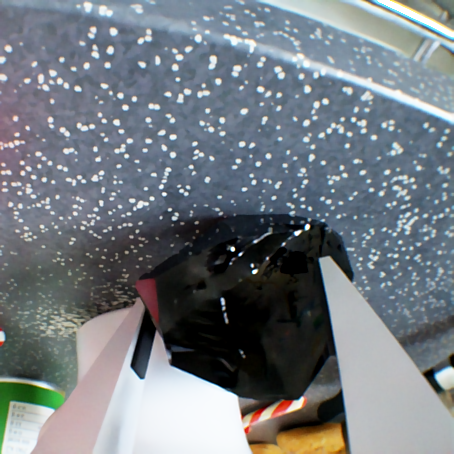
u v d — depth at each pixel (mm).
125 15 79
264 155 111
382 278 164
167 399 155
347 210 129
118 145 110
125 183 122
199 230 140
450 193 118
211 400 161
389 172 113
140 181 121
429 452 60
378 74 94
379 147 105
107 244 148
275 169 115
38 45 85
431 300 181
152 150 111
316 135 104
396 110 94
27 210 133
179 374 163
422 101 93
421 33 170
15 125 104
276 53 85
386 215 130
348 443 317
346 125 100
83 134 107
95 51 86
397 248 146
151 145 109
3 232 144
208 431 150
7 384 285
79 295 181
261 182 120
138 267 161
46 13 78
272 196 125
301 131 103
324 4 267
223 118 101
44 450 101
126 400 114
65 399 341
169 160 114
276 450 527
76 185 123
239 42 84
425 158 107
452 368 203
